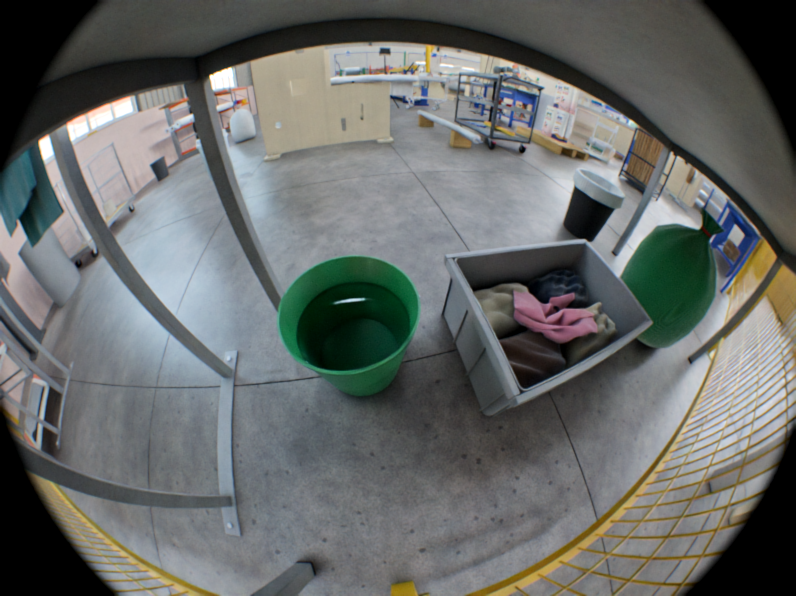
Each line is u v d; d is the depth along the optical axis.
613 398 0.523
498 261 0.657
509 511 0.364
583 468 0.402
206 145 0.312
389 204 1.215
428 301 0.790
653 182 0.655
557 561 0.174
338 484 0.421
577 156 2.743
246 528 0.298
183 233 1.107
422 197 1.278
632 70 0.144
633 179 2.320
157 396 0.476
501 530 0.332
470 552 0.301
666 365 0.559
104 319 0.626
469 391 0.587
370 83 1.646
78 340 0.486
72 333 0.494
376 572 0.270
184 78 0.173
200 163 2.366
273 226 1.090
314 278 0.531
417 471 0.451
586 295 0.678
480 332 0.480
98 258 1.013
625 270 0.686
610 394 0.534
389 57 10.370
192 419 0.463
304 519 0.350
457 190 1.363
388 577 0.261
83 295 0.711
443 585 0.241
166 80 0.136
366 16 0.223
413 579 0.257
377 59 10.349
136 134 1.796
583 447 0.443
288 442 0.478
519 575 0.181
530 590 0.185
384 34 0.264
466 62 11.129
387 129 2.033
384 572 0.271
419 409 0.557
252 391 0.557
